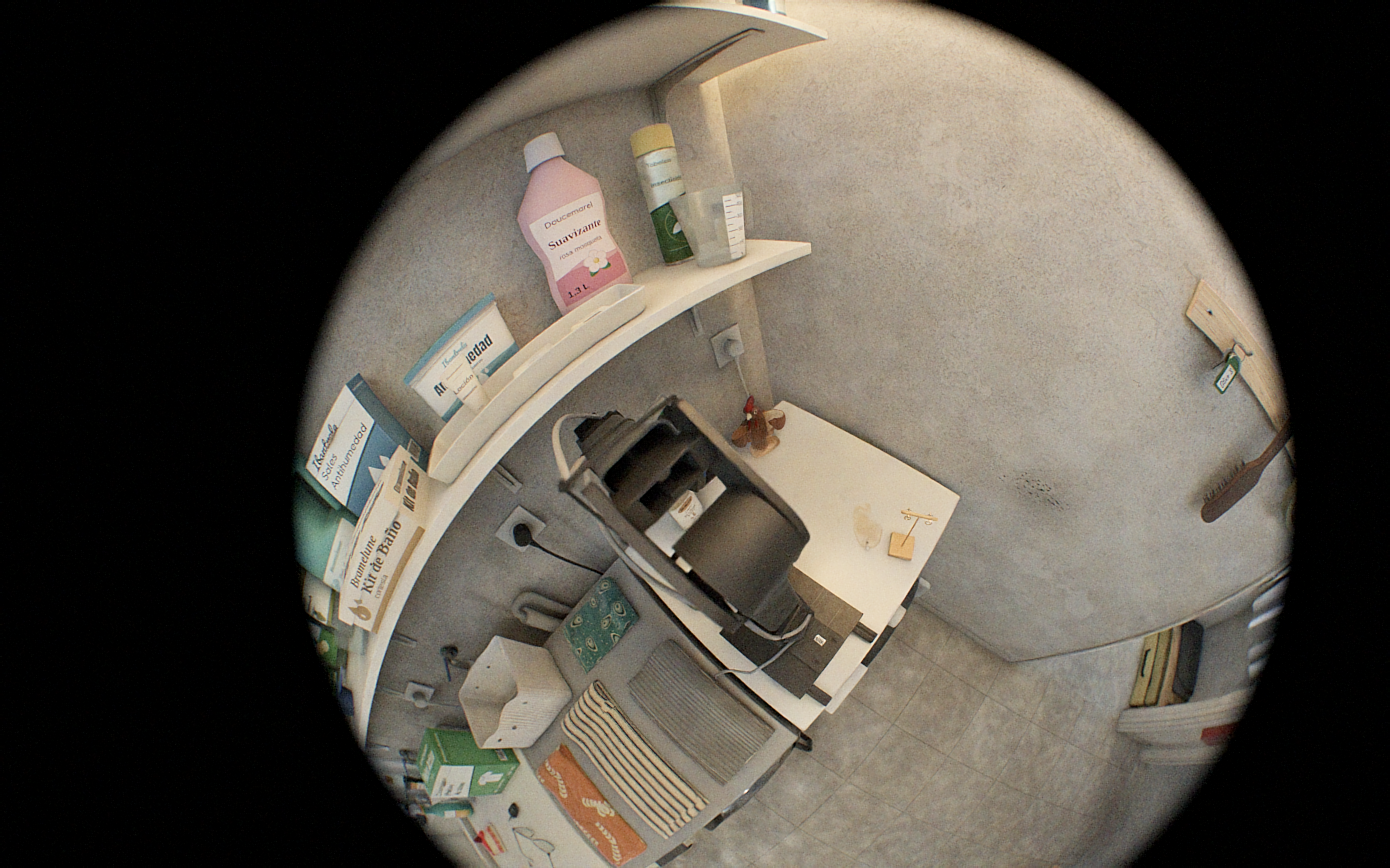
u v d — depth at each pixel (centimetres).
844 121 21.4
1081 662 97.0
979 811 69.6
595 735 40.8
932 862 57.7
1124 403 25.6
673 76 12.3
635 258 37.6
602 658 50.9
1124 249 12.7
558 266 24.1
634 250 36.4
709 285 29.8
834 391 71.8
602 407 49.4
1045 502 48.9
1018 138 11.6
